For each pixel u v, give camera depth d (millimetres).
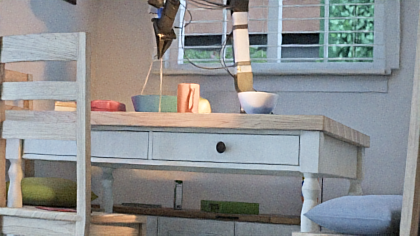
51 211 2752
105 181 3766
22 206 3236
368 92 3965
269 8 4240
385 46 3931
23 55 2724
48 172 4115
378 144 3928
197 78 4302
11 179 3080
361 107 3973
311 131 2635
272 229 3644
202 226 3773
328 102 4038
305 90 4073
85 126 2634
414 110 2058
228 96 4243
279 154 2692
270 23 4233
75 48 2650
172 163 2839
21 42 2733
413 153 2052
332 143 2897
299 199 4061
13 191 3070
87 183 2647
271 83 4144
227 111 4240
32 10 3958
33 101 3980
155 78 4412
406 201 2059
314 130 2633
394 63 3904
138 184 4407
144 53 4448
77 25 4367
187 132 2846
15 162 3081
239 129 2754
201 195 4263
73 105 3380
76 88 2655
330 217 2313
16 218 2762
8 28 3771
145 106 3250
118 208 3906
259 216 3635
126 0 4514
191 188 4287
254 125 2692
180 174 4317
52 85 2684
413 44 3895
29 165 3698
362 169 3327
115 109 3390
